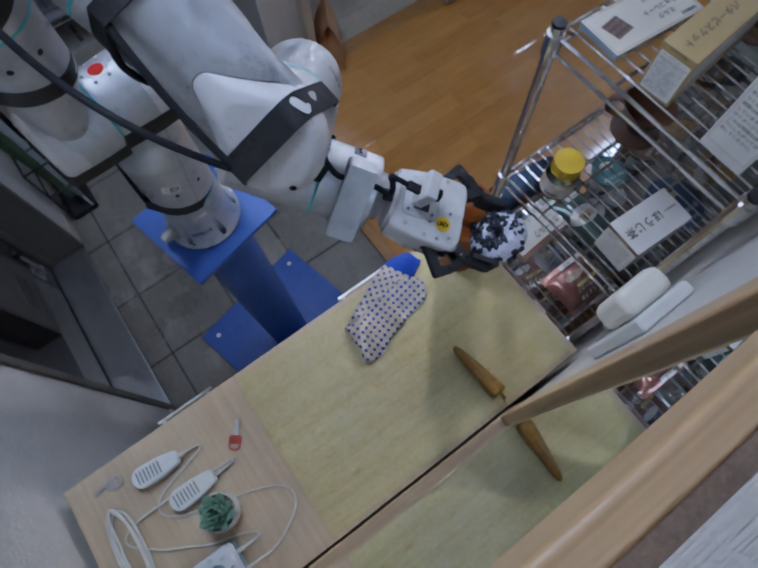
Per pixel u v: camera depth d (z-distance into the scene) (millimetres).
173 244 1052
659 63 594
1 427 914
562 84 2365
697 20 579
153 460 909
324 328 1005
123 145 727
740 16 580
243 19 438
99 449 1197
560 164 898
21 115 610
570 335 1158
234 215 1055
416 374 968
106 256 2126
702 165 599
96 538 885
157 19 398
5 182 1750
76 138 668
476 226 709
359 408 949
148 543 880
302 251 2107
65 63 592
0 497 800
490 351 979
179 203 908
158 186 848
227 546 840
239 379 975
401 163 2240
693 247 679
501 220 683
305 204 622
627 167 1282
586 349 1037
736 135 563
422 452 919
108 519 884
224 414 955
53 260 2092
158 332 2004
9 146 1719
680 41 568
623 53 647
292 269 2064
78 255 2127
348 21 2539
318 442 930
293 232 2138
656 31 656
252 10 2018
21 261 1874
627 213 878
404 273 1033
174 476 919
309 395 960
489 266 679
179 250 1047
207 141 437
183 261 1038
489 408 942
